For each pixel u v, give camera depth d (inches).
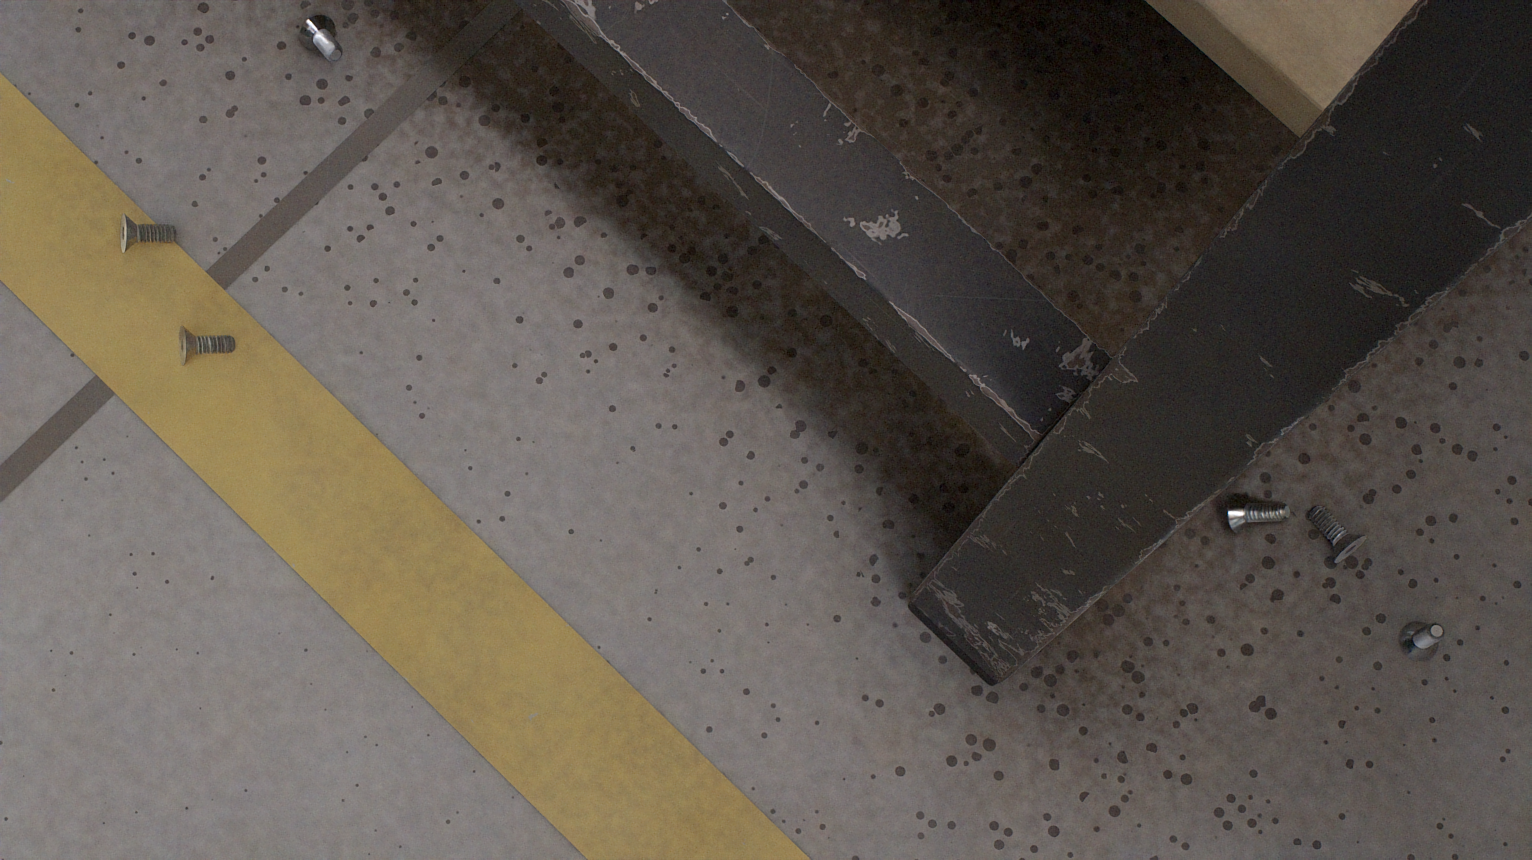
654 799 39.01
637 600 39.64
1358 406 40.25
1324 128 22.61
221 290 40.55
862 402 40.25
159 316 40.47
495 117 41.14
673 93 32.95
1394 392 40.29
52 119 41.13
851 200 32.67
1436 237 22.53
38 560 39.74
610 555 39.77
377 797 39.04
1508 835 38.96
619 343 40.43
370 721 39.27
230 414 40.16
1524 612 39.62
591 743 39.18
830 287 33.40
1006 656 37.72
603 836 38.90
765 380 40.31
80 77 41.26
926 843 38.92
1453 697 39.36
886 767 39.14
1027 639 36.61
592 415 40.20
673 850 38.86
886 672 39.43
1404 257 23.11
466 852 38.89
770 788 39.08
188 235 40.76
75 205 40.82
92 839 38.92
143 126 41.11
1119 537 31.86
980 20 41.47
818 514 39.90
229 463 40.01
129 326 40.43
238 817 38.98
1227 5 32.26
